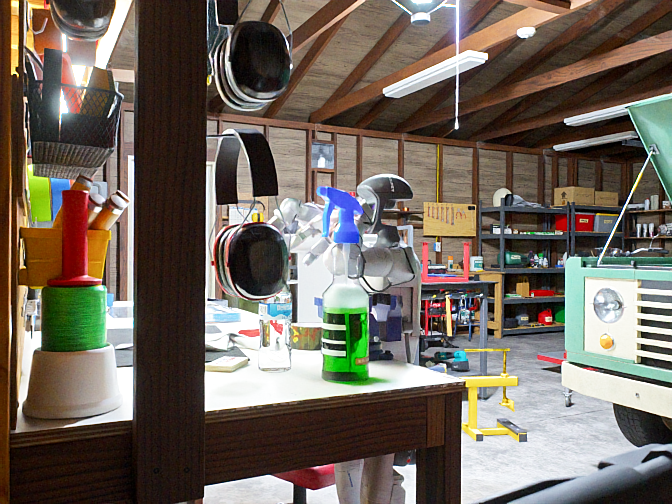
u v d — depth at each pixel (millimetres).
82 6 800
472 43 4504
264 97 812
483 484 2886
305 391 956
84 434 767
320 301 1237
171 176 777
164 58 771
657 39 4479
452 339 7607
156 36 766
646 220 9359
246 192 6784
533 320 8794
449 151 8073
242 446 865
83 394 802
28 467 740
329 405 926
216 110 6430
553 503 244
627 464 320
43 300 817
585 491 257
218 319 1827
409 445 996
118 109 818
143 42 759
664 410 2573
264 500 2683
